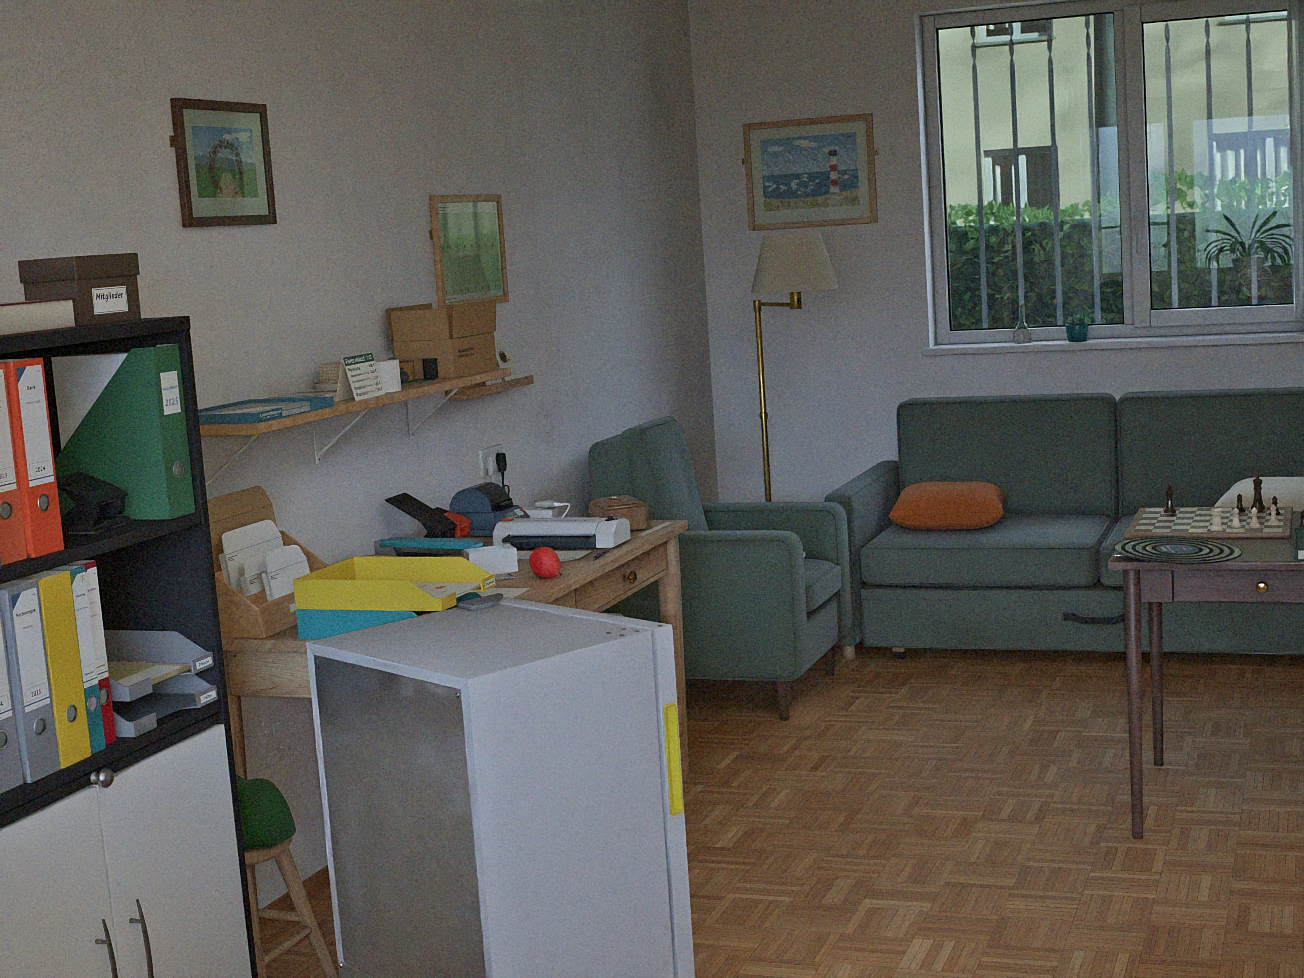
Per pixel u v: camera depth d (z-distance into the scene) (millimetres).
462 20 5187
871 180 6877
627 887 3111
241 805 3610
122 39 3707
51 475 2915
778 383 7157
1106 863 4205
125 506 3238
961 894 4077
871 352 7005
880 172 6880
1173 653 6112
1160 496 6466
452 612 3374
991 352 6813
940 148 6916
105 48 3654
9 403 2843
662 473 5771
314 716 3211
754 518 6068
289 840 3695
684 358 6953
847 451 7103
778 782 4995
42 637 2884
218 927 3309
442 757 2930
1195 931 3773
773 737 5438
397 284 4811
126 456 3220
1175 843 4303
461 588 3823
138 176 3756
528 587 4178
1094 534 6129
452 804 2929
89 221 3604
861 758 5165
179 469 3264
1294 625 5745
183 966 3205
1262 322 6579
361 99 4637
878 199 6900
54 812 2884
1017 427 6599
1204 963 3610
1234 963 3600
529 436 5597
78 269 3062
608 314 6223
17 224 3402
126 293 3182
